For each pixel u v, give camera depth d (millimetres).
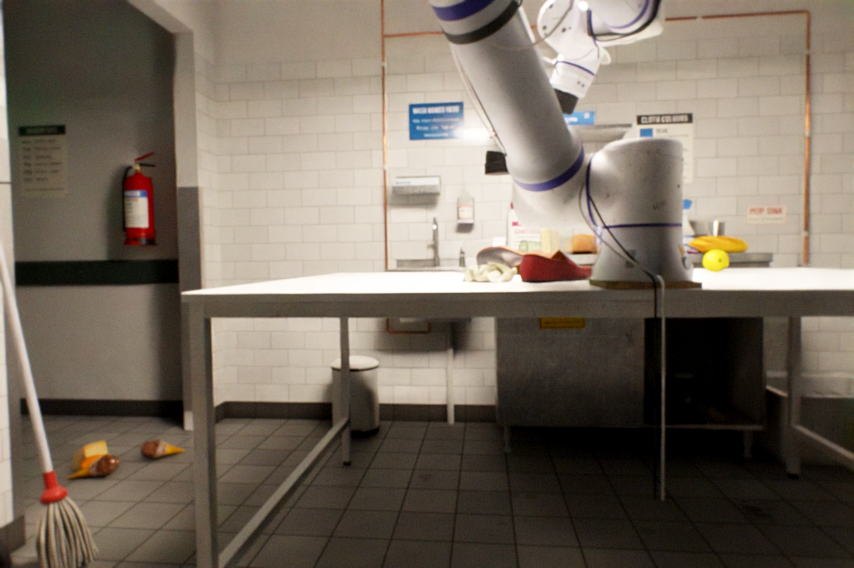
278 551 1766
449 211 3059
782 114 2853
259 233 3182
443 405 3108
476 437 2842
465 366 3087
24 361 1644
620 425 2498
